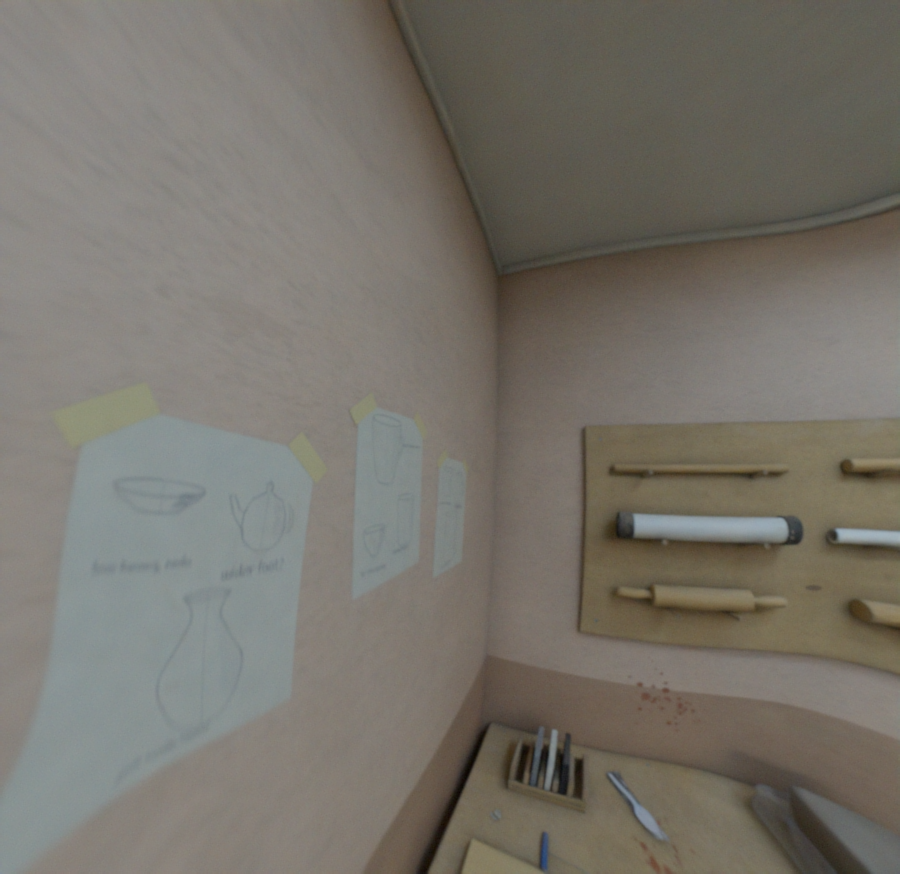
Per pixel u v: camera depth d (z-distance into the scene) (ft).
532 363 2.896
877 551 1.453
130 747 0.349
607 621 2.234
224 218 0.531
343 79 0.811
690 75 1.222
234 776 0.496
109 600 0.364
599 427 2.487
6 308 0.267
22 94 0.273
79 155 0.311
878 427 1.528
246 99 0.526
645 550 2.196
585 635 2.341
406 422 1.251
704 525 1.863
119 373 0.393
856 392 1.643
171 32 0.390
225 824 0.458
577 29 1.125
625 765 1.866
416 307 1.342
